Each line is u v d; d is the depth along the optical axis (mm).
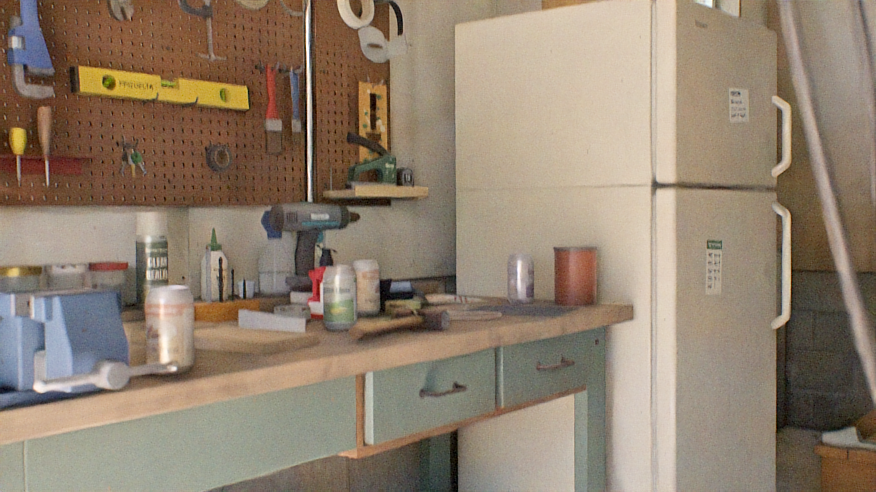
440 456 2630
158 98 2082
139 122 2081
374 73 2660
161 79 2123
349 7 2481
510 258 2403
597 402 2324
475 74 2703
